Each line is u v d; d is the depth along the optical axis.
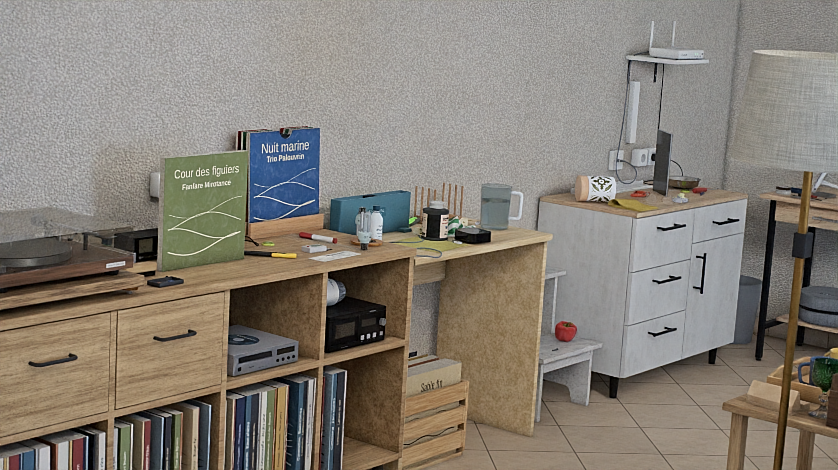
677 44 6.918
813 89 3.526
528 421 5.608
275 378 4.614
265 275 4.351
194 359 4.199
